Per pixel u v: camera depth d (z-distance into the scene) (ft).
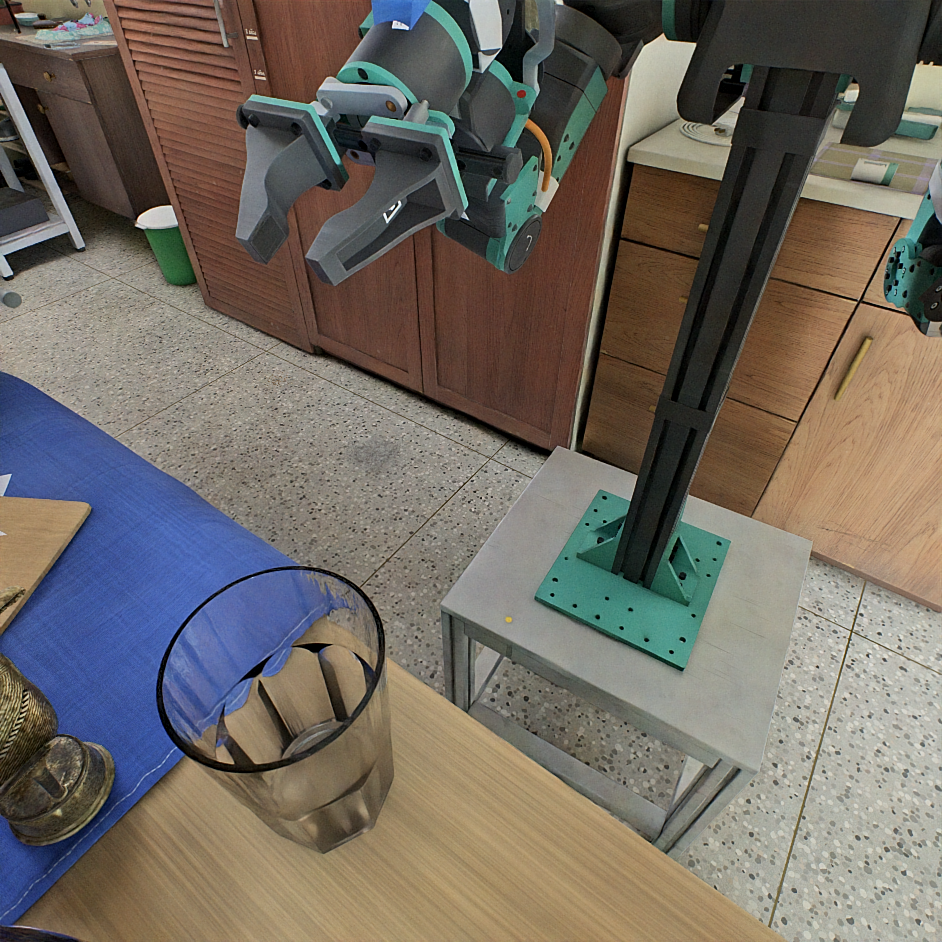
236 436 6.038
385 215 0.958
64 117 7.900
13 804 0.893
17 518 1.384
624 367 4.750
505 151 0.917
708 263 1.787
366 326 6.183
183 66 5.542
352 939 0.845
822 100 1.424
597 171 3.835
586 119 1.681
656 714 2.428
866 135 1.346
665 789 3.661
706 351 1.958
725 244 1.759
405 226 0.968
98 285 8.365
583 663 2.589
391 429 6.125
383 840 0.934
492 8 1.076
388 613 4.553
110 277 8.541
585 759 3.787
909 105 4.117
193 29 5.233
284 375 6.809
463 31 1.077
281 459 5.794
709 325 1.900
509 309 4.943
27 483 1.488
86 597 1.251
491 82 1.279
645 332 4.461
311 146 1.015
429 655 4.302
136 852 0.921
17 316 7.740
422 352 5.859
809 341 3.811
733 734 2.371
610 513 3.176
